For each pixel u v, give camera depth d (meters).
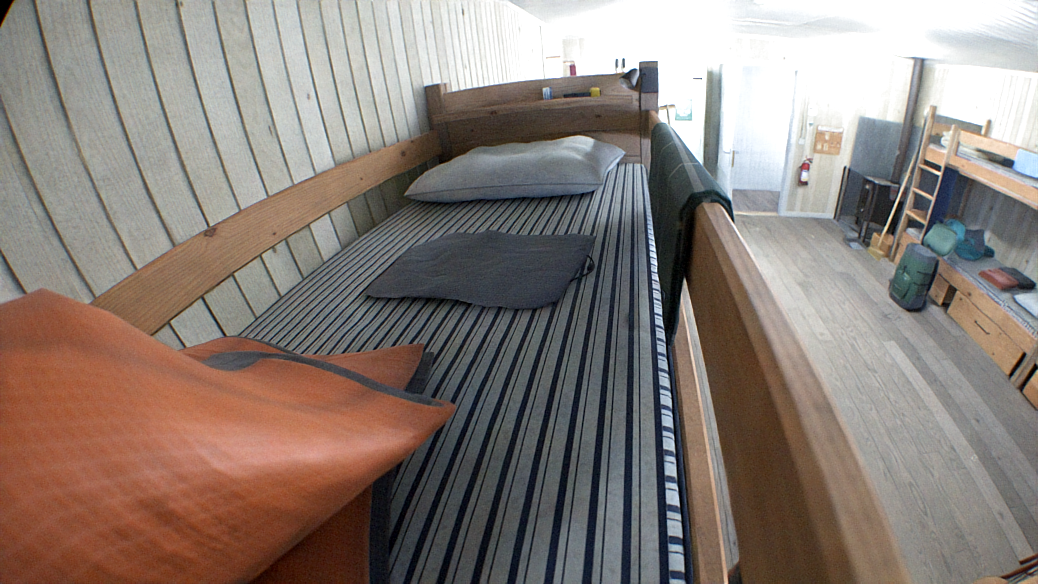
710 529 0.308
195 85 0.394
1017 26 1.159
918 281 2.743
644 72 1.117
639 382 0.403
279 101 0.599
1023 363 1.975
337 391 0.236
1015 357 2.060
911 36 2.214
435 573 0.236
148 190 0.351
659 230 0.536
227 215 0.521
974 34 1.602
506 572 0.241
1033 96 2.082
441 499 0.291
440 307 0.555
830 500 0.091
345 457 0.155
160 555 0.064
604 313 0.516
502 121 1.267
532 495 0.297
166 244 0.400
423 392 0.402
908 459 1.741
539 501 0.292
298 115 0.667
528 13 2.331
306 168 0.721
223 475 0.094
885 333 2.685
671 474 0.311
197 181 0.442
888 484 1.640
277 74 0.574
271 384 0.216
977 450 1.697
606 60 3.868
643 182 1.083
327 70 0.723
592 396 0.390
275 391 0.198
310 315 0.554
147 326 0.346
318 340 0.495
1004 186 2.059
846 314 2.926
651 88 1.149
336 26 0.710
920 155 2.962
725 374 0.210
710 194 0.311
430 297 0.551
